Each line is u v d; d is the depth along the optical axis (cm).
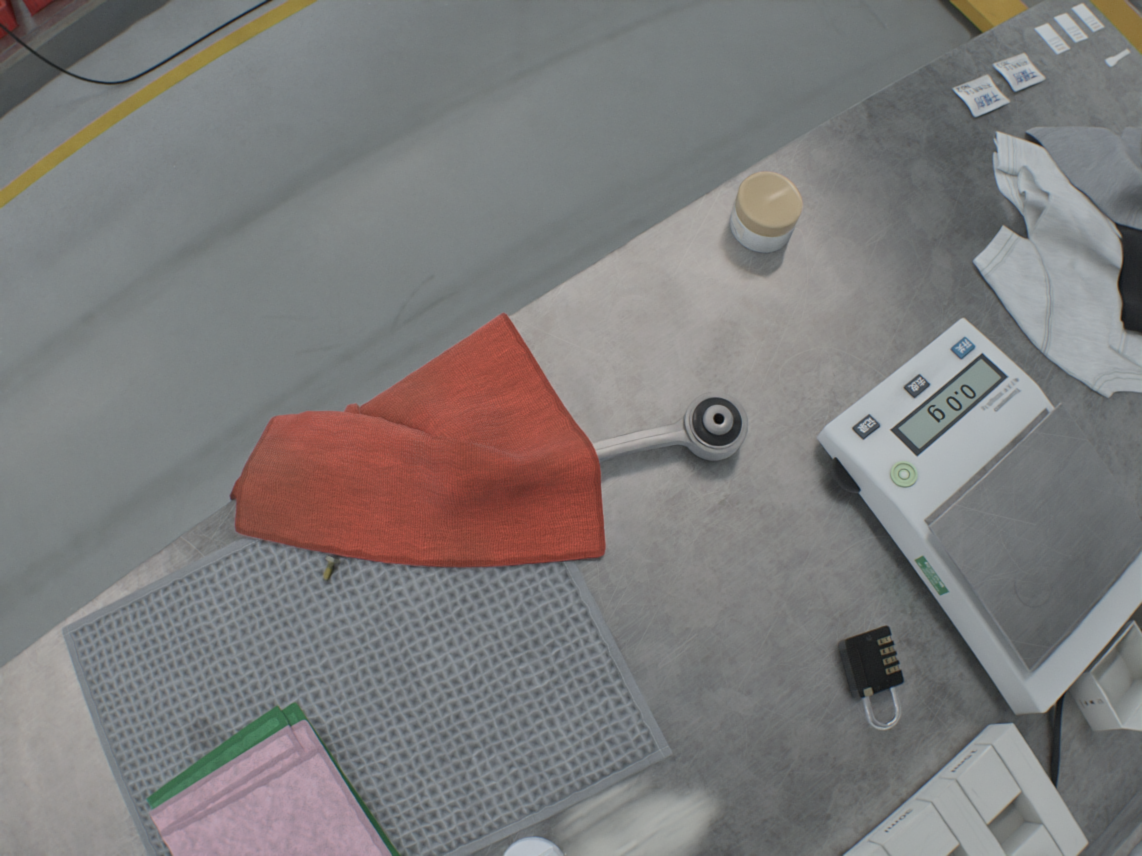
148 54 180.1
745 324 76.7
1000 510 63.7
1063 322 76.8
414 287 160.7
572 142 170.2
